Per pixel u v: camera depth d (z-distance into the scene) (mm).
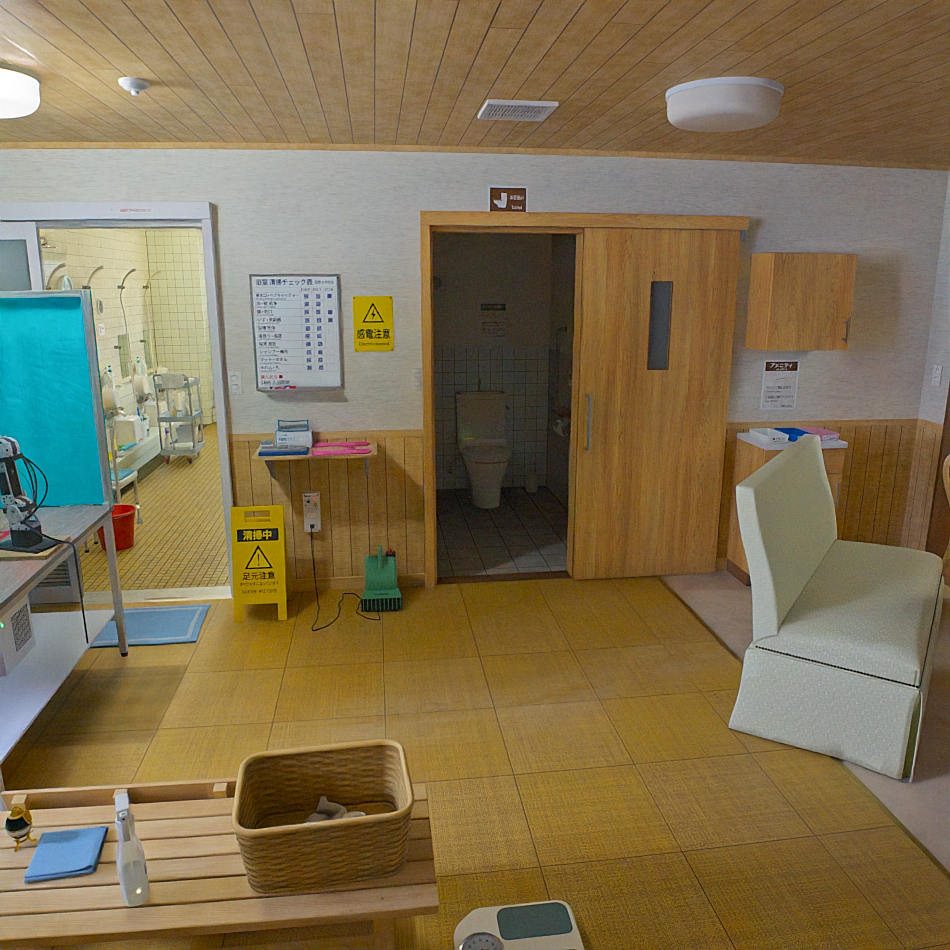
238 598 3871
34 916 1518
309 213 3815
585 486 4300
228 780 1915
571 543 4460
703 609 4037
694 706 3097
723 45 2178
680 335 4163
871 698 2607
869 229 4219
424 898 1587
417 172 3836
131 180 3667
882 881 2149
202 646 3614
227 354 3925
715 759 2743
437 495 6251
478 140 3667
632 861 2249
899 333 4393
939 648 3571
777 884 2149
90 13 1890
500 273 6070
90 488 3374
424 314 3941
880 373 4437
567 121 3233
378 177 3817
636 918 2038
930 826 2371
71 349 3219
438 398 6244
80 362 3235
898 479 4622
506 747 2825
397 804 1860
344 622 3886
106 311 7498
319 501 4139
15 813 1696
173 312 9116
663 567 4486
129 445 5211
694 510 4425
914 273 4317
